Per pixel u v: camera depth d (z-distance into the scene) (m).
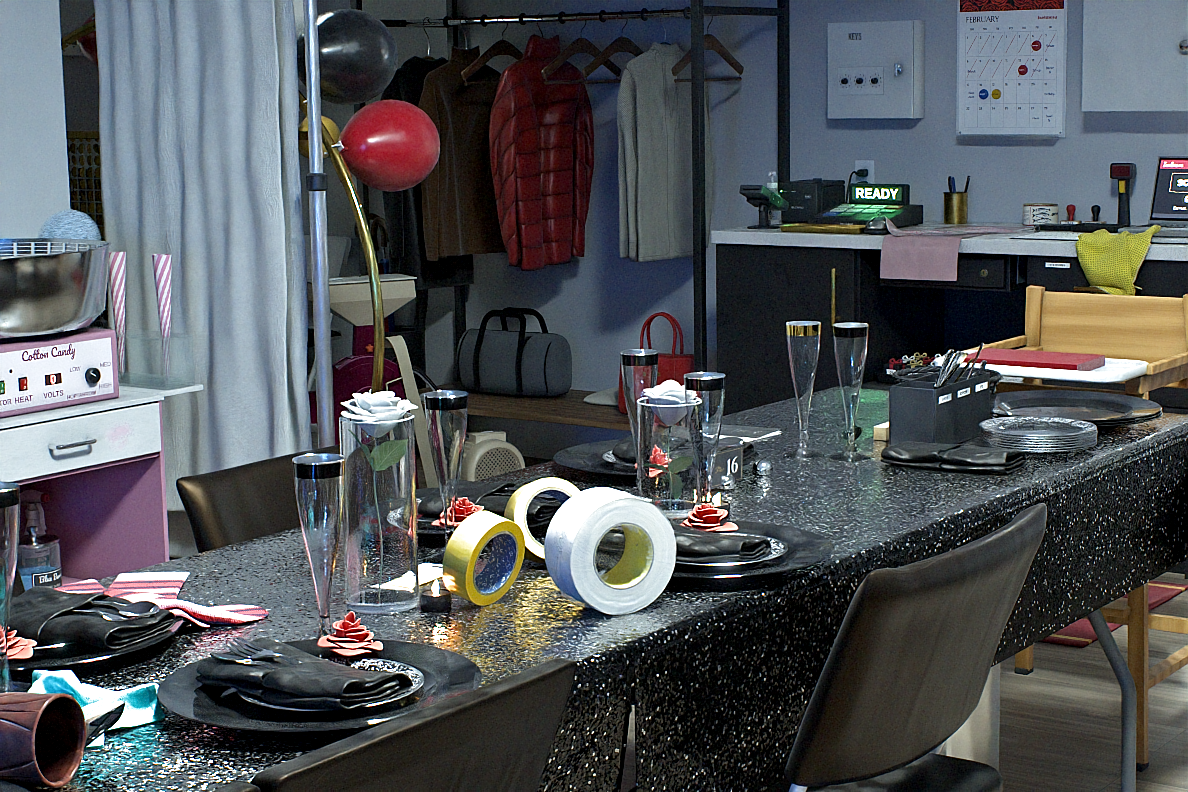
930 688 2.624
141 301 5.045
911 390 3.531
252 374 4.876
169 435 5.050
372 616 2.520
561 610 2.532
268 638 2.432
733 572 2.644
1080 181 6.351
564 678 2.157
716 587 2.629
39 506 4.769
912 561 2.924
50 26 4.979
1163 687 4.730
